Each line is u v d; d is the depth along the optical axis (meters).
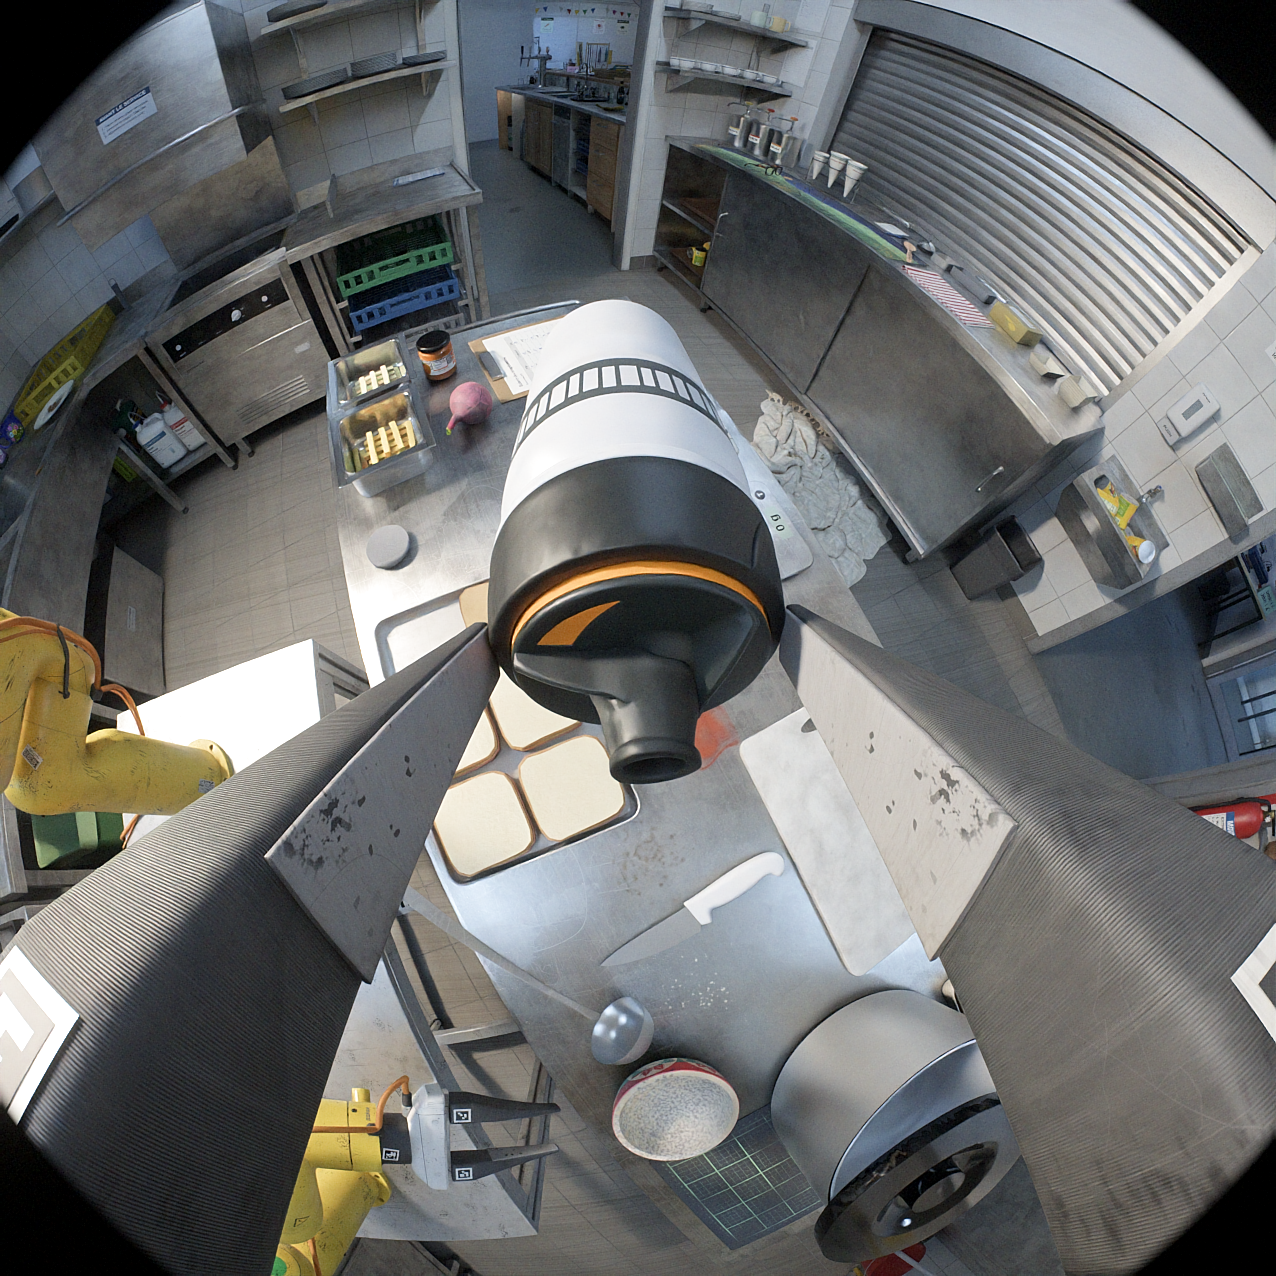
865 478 1.759
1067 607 1.488
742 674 0.106
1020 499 1.536
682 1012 0.448
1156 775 1.656
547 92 2.334
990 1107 0.225
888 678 0.060
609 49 6.907
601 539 0.078
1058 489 1.342
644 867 0.508
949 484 1.405
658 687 0.087
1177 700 1.885
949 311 1.032
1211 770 0.963
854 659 0.069
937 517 1.522
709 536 0.081
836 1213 0.196
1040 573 1.572
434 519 0.625
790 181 1.344
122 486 1.262
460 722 0.080
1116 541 0.963
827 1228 0.188
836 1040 0.396
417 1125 0.231
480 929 0.457
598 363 0.121
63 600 0.637
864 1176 0.217
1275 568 1.716
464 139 1.198
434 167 1.257
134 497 1.255
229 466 1.526
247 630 1.350
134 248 0.664
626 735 0.084
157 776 0.306
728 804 0.545
